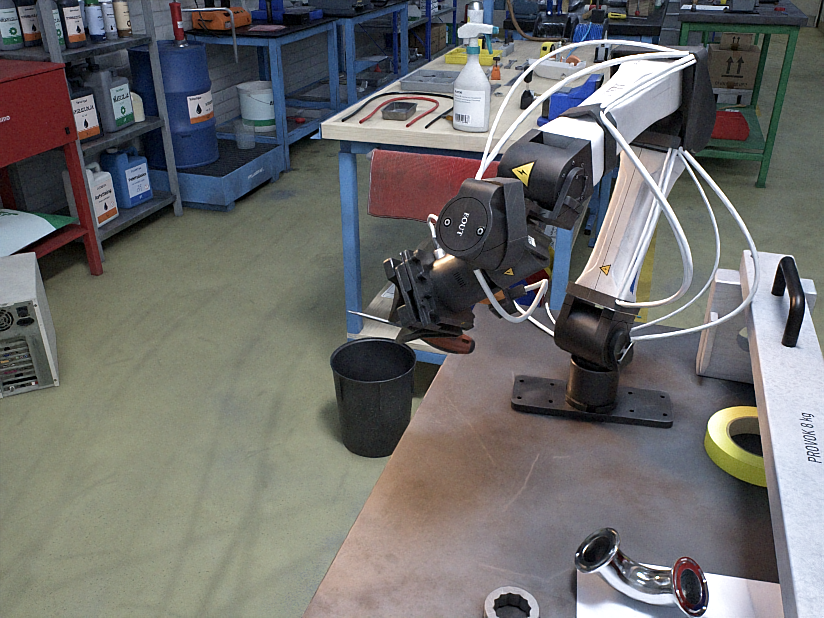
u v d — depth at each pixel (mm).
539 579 714
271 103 4477
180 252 3424
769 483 605
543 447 891
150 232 3642
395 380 1996
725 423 891
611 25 3563
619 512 794
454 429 923
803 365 724
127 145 4016
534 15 3743
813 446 614
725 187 4204
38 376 2413
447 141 1873
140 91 3728
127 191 3546
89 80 3279
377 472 2065
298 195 4115
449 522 782
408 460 871
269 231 3647
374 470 2073
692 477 843
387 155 1865
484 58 2686
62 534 1863
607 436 910
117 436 2213
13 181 3269
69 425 2262
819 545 517
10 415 2309
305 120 4797
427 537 763
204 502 1963
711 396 984
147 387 2443
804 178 4341
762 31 3884
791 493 564
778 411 657
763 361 730
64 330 2782
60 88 2837
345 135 1955
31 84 2705
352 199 2067
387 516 790
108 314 2893
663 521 782
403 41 6006
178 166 3879
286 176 4416
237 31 4266
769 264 932
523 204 647
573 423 933
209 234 3616
